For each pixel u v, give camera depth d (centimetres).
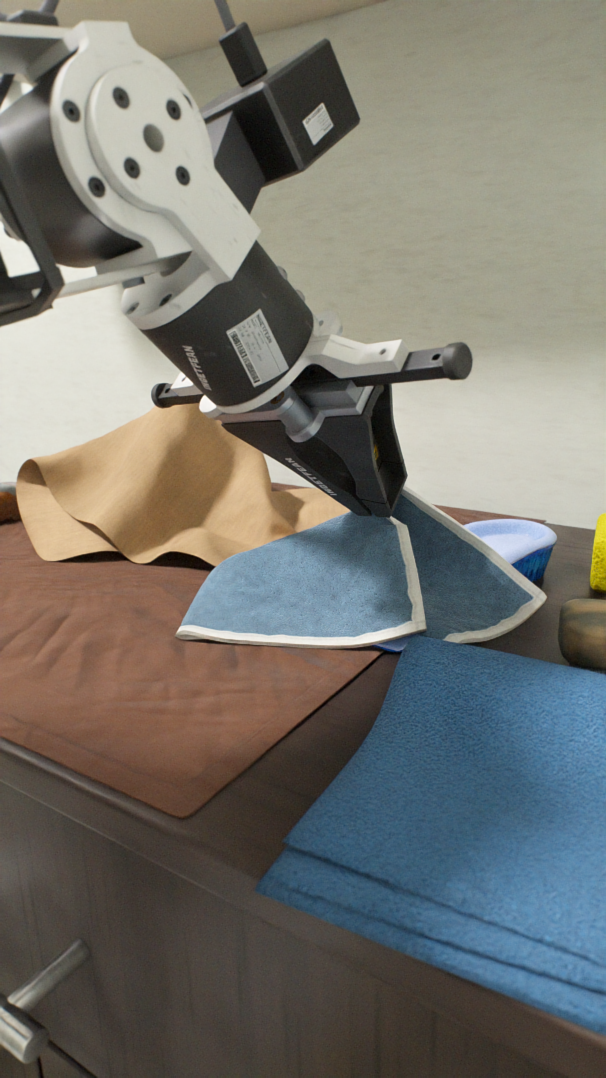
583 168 50.2
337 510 55.7
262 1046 25.1
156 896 26.4
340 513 55.4
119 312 77.4
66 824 28.5
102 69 21.2
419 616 34.2
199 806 23.9
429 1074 21.0
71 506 50.2
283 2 54.0
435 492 62.5
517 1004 17.1
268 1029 24.7
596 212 50.4
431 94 54.4
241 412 29.2
